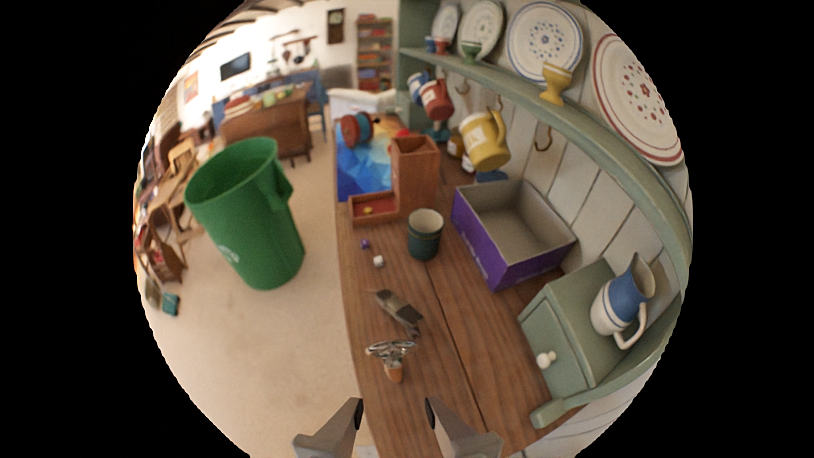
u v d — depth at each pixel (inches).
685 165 3.96
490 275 17.09
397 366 9.58
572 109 11.12
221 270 54.89
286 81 131.38
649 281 7.61
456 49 28.10
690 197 4.02
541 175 19.81
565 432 14.77
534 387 11.93
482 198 21.92
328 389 38.25
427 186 20.35
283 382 37.47
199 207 29.33
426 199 21.36
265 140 45.45
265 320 47.07
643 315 6.43
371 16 106.26
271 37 101.35
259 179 35.87
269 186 39.70
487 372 13.08
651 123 6.55
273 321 47.26
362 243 19.49
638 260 8.52
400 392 12.20
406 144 20.39
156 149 42.05
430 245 17.89
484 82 14.40
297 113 74.55
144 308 30.03
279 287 53.85
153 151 83.47
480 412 11.30
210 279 52.07
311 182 84.34
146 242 38.55
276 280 51.42
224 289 50.82
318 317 49.54
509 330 15.15
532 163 20.68
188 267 53.22
